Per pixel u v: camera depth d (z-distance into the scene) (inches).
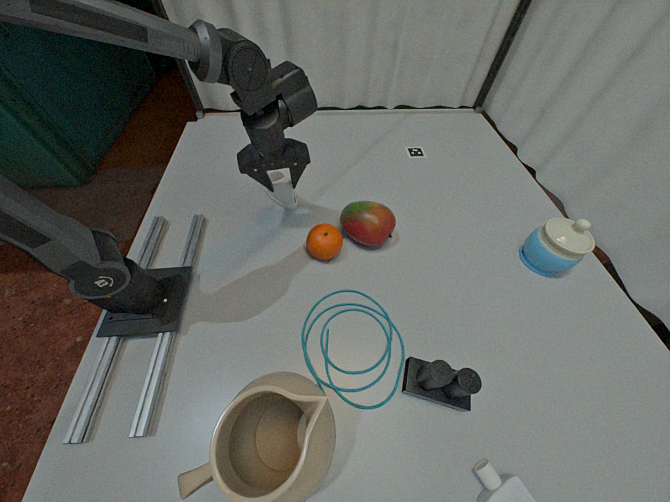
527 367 16.84
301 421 14.56
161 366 15.46
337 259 21.25
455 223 24.00
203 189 25.50
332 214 24.13
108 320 16.51
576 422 15.11
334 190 26.03
